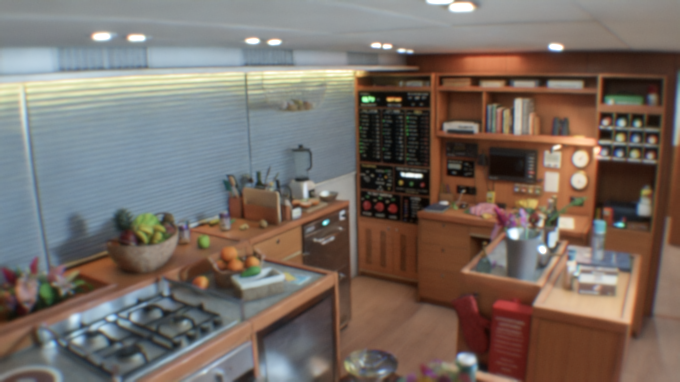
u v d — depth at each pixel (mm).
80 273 2438
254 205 3292
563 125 3871
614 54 3697
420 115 4359
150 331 2033
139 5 1083
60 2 950
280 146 3841
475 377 1599
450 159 4467
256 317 2139
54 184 2397
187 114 3071
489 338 2484
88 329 2038
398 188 4609
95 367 1754
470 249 4067
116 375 1622
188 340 1964
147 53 2366
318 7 1270
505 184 4251
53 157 2387
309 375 2487
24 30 1320
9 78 1730
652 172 3699
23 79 1776
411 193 4548
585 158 3832
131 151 2766
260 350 2159
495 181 4292
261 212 3270
